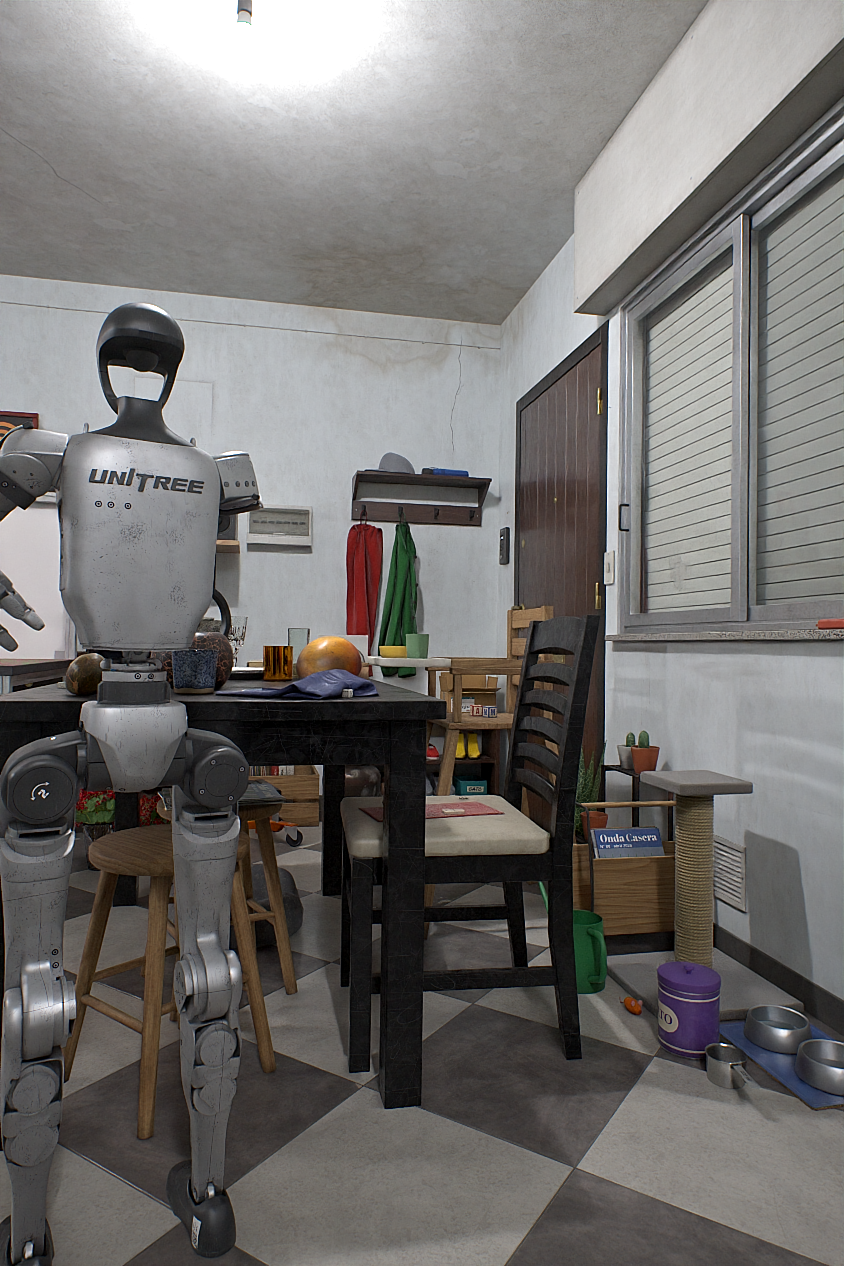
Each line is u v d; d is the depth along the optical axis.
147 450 1.077
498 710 4.286
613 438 2.980
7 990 1.056
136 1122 1.421
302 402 4.140
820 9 1.730
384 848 1.523
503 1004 1.910
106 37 2.328
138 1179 1.270
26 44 2.360
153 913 1.445
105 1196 1.230
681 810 2.010
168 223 3.358
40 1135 1.031
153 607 1.081
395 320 4.250
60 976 1.094
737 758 2.190
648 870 2.239
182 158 2.905
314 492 4.145
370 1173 1.293
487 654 4.325
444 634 4.277
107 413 3.939
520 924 2.059
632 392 2.870
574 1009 1.659
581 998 1.949
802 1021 1.761
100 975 1.579
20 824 1.082
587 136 2.747
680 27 2.260
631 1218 1.199
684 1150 1.364
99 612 1.047
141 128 2.739
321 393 4.161
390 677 4.212
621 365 2.942
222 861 1.183
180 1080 1.559
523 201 3.153
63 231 3.436
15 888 1.049
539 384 3.752
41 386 3.878
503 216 3.265
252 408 4.086
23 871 1.050
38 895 1.060
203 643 1.685
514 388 4.122
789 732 1.982
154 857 1.454
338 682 1.516
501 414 4.330
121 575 1.058
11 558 3.391
